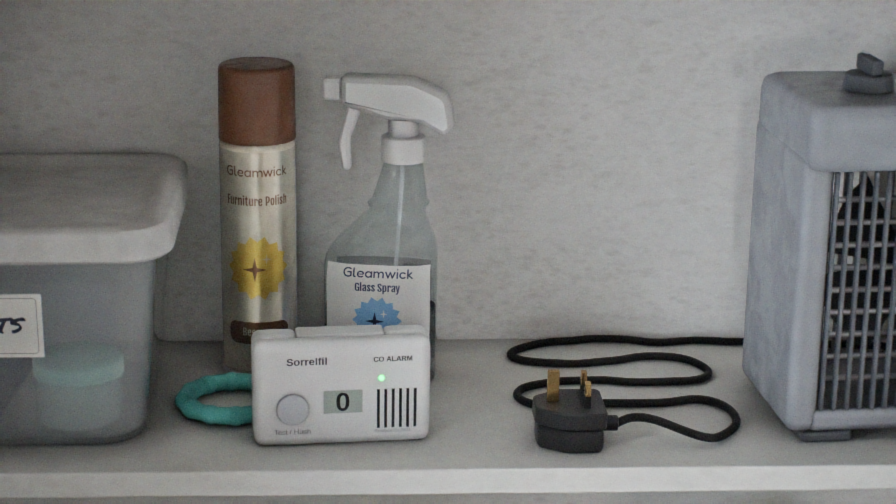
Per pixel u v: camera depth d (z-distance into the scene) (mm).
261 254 1397
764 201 1353
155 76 1444
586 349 1497
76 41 1433
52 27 1428
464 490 1273
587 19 1450
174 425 1335
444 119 1365
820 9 1458
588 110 1470
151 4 1428
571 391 1325
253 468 1265
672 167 1487
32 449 1291
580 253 1503
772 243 1336
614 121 1474
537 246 1500
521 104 1466
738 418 1347
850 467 1285
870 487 1290
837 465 1285
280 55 1444
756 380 1383
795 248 1284
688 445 1314
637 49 1459
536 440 1306
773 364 1340
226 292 1418
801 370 1301
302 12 1436
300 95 1454
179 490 1261
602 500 1565
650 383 1419
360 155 1470
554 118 1471
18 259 1232
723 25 1457
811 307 1289
